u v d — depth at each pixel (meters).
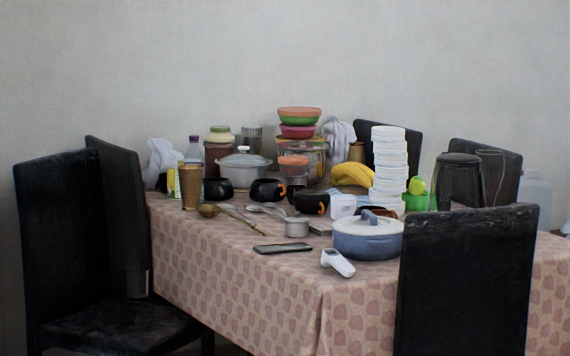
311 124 4.633
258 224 3.880
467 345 3.385
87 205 4.071
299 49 4.791
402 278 3.258
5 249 4.378
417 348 3.319
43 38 4.318
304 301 3.285
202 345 4.028
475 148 4.316
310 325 3.225
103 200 4.142
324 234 3.749
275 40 4.736
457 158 3.592
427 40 5.057
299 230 3.710
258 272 3.503
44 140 4.379
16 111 4.315
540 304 3.556
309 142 4.578
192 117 4.628
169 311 4.024
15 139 4.330
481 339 3.400
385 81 4.995
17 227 4.385
